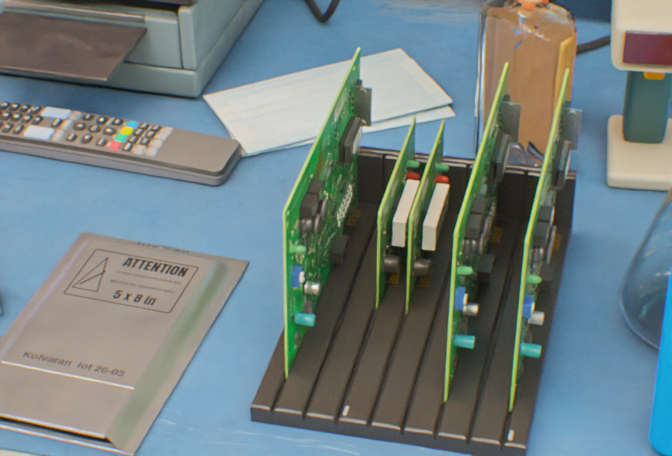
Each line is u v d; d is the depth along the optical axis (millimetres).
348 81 1057
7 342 1044
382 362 1004
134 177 1207
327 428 970
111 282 1080
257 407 974
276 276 1102
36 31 1261
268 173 1208
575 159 1215
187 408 993
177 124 1268
